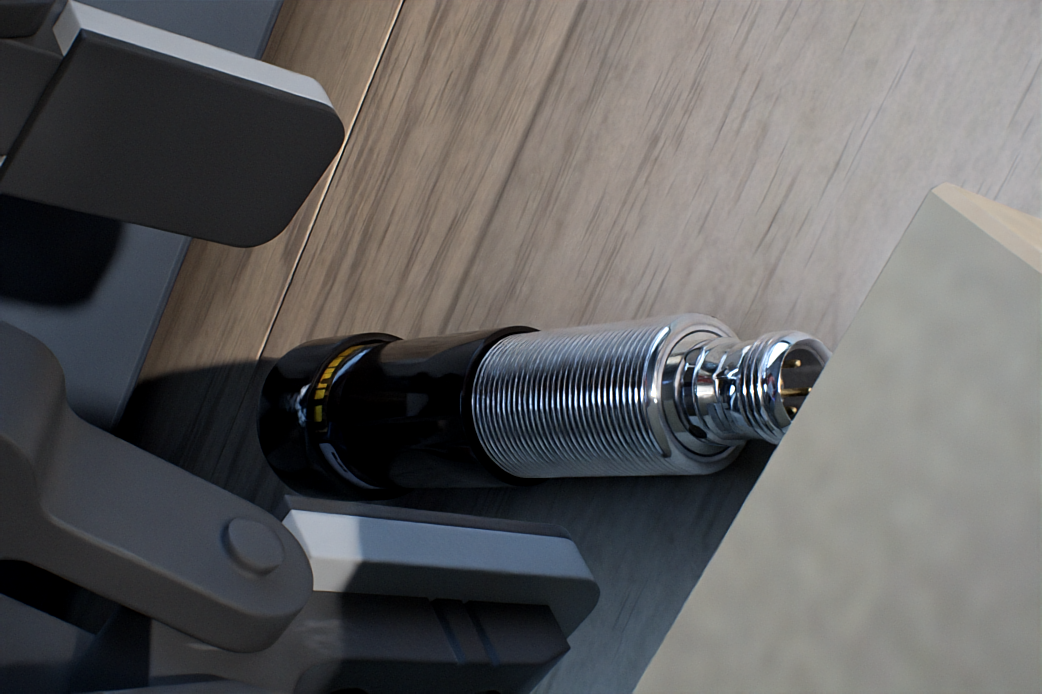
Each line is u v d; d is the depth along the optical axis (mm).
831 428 91
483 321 245
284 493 281
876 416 89
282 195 210
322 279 285
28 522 124
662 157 220
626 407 189
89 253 309
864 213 189
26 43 181
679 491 204
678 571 202
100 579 127
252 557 132
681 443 189
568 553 164
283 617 132
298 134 204
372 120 282
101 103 188
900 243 90
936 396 86
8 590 330
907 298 89
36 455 122
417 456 220
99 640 138
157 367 331
